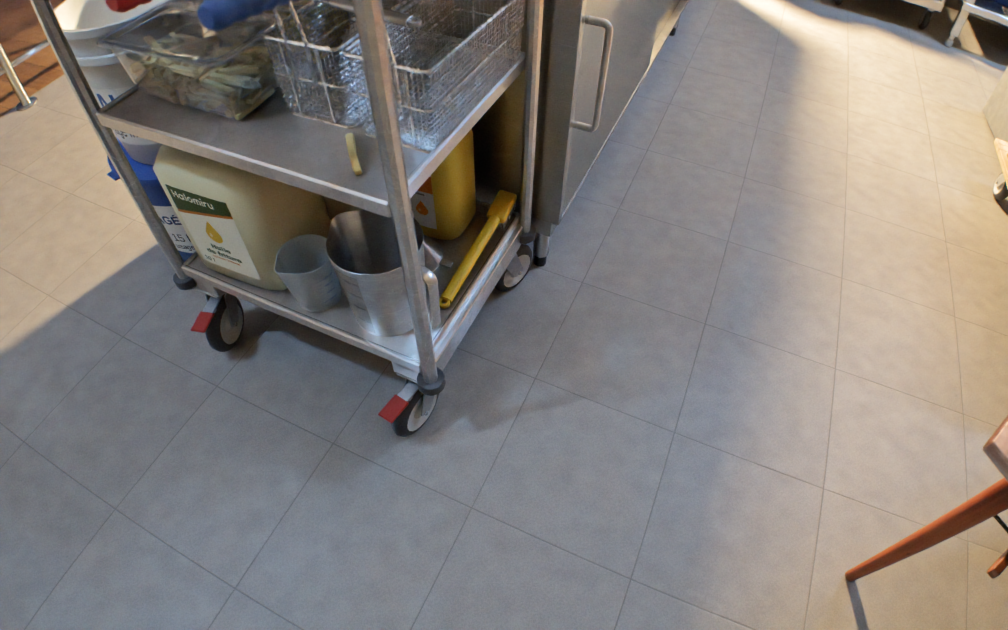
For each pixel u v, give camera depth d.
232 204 0.851
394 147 0.580
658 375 1.182
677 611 0.891
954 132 1.855
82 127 1.758
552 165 1.083
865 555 0.944
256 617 0.867
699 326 1.268
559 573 0.928
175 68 0.745
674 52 2.116
